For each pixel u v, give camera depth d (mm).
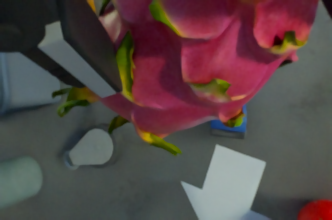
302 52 344
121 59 91
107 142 414
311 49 341
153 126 114
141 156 425
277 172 357
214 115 106
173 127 114
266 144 361
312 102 341
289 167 352
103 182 450
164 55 87
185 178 401
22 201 512
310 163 344
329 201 313
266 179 362
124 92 98
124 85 97
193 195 396
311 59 341
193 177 397
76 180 468
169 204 410
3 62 349
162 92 94
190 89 89
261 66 87
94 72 66
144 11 87
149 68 91
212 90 88
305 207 321
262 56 84
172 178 408
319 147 340
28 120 502
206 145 389
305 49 343
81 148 431
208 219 389
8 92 349
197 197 394
